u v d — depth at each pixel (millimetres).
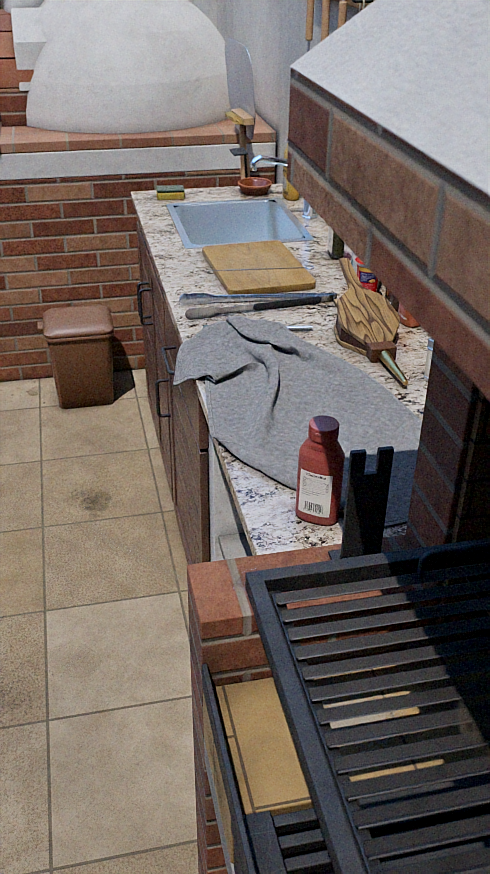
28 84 3255
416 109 617
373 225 691
